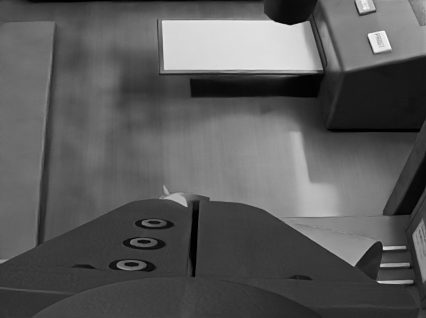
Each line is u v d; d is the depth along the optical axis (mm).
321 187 687
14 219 660
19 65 794
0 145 718
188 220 185
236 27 769
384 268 588
